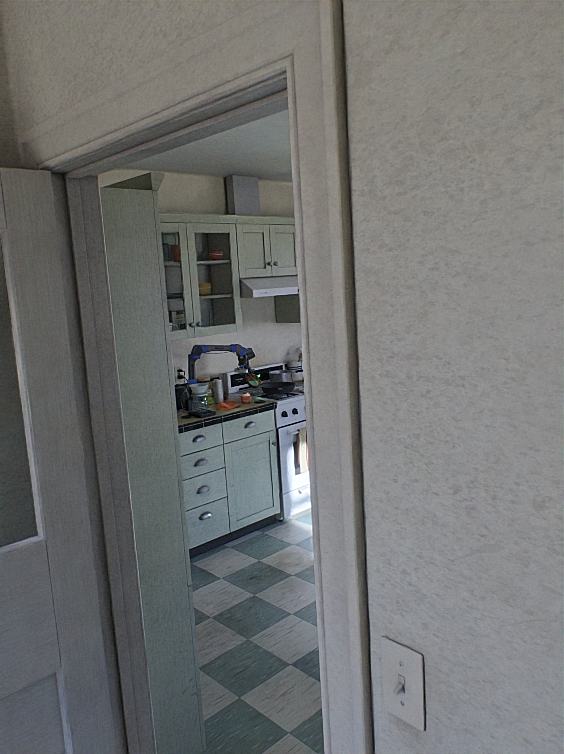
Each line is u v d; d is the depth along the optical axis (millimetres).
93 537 1580
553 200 619
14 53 1472
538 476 673
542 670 704
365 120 770
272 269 4604
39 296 1404
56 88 1345
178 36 1013
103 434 1568
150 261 1945
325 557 920
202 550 4074
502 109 643
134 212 1896
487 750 774
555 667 692
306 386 897
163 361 2003
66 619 1503
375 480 844
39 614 1457
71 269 1493
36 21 1366
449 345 730
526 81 621
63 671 1507
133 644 1684
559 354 637
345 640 913
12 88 1493
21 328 1382
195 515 3922
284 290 4539
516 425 683
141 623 1703
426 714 839
